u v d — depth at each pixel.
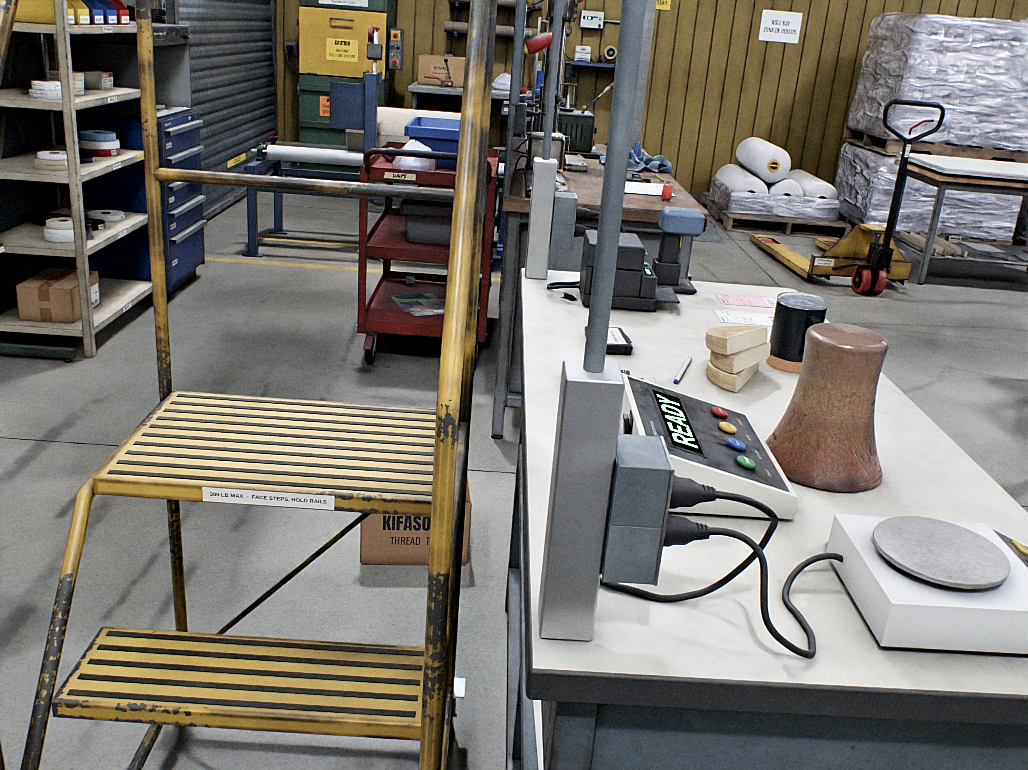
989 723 0.847
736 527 1.092
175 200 4.646
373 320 4.161
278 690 1.370
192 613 2.352
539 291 1.992
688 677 0.829
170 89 4.838
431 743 1.162
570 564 0.834
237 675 1.395
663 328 1.811
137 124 4.376
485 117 1.558
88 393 3.580
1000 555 0.934
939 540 0.954
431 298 4.551
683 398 1.295
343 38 7.662
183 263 4.835
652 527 0.811
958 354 4.948
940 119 5.528
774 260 6.749
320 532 2.767
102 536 2.649
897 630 0.874
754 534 1.080
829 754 0.898
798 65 8.371
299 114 7.869
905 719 0.844
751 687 0.829
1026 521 1.163
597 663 0.837
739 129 8.571
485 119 1.560
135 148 4.416
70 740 1.917
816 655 0.872
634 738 0.889
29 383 3.625
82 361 3.882
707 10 8.200
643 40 4.710
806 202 7.769
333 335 4.440
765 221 8.174
